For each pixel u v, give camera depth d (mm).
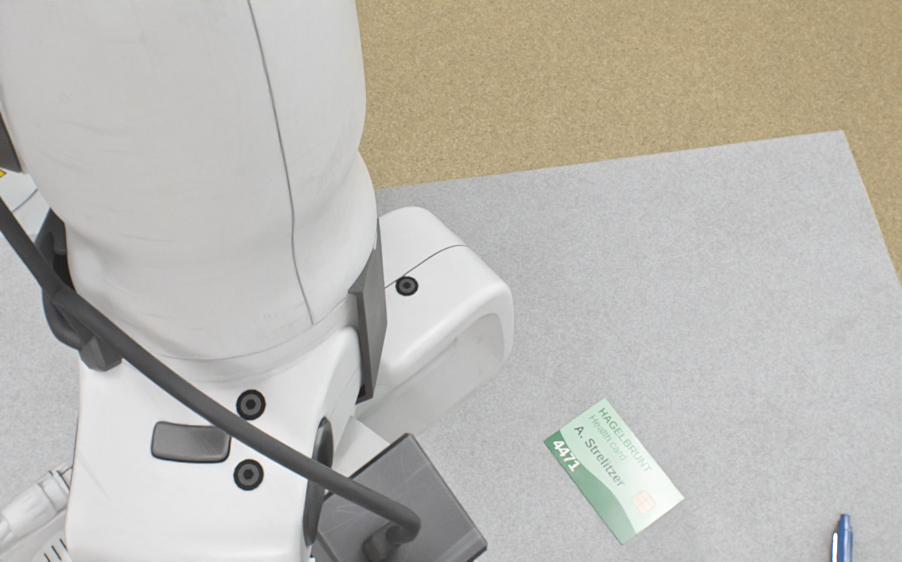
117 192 279
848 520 813
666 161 963
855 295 905
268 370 336
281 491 327
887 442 849
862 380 872
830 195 948
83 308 312
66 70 256
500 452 844
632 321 894
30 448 844
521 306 900
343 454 383
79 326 330
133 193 278
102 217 288
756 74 1957
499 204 942
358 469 377
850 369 876
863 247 925
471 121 1910
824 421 857
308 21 269
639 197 946
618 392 867
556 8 2022
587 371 874
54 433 850
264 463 330
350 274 337
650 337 888
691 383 870
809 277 913
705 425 855
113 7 244
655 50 1980
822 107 1926
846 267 917
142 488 328
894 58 1975
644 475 836
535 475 836
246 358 329
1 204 301
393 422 458
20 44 258
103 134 266
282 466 308
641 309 899
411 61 1967
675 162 962
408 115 1915
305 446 331
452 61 1967
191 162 272
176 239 290
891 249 1801
